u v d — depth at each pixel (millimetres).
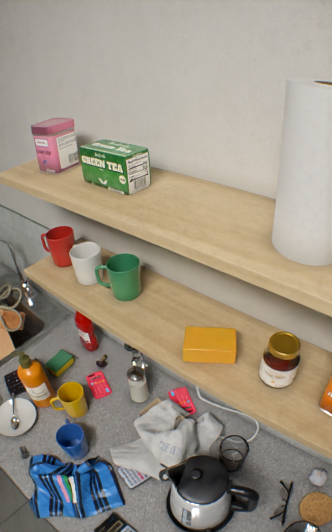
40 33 789
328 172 384
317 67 461
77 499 812
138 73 676
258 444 965
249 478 880
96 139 860
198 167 707
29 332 1618
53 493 838
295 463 902
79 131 886
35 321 1503
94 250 952
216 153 663
